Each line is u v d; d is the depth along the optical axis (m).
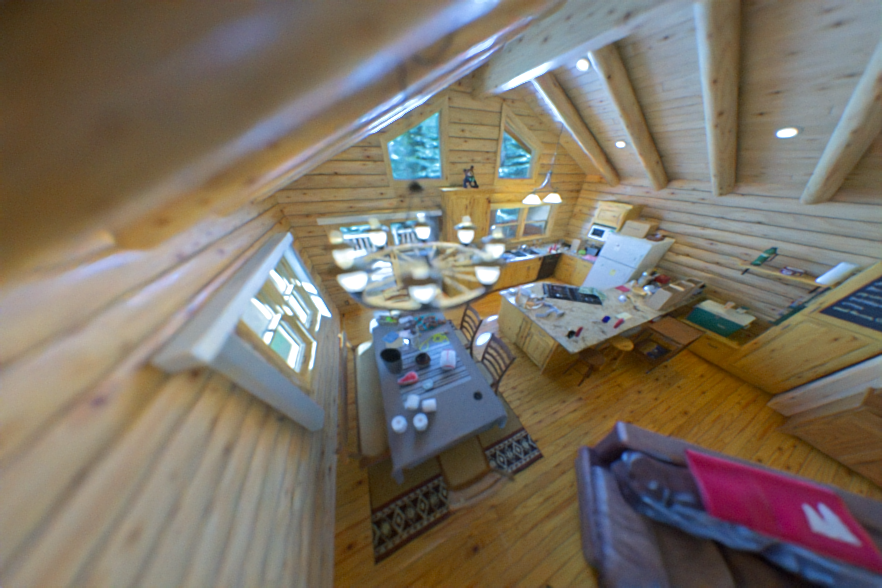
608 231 4.180
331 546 1.657
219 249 1.420
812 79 1.567
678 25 1.612
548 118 3.384
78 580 0.552
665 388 2.894
